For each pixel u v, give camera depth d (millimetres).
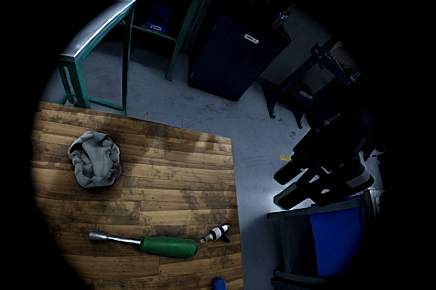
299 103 2384
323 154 153
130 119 335
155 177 313
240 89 1700
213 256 302
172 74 1619
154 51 1641
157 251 246
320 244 1016
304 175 169
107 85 1255
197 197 335
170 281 254
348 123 151
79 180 226
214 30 1125
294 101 2477
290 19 1462
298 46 1756
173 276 259
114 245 240
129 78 1375
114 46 1437
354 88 132
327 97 2276
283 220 1288
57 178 236
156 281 245
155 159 326
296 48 1783
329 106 2237
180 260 275
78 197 242
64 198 231
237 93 1754
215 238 300
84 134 260
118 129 315
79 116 289
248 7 1199
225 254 313
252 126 1854
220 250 312
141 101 1341
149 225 276
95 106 1147
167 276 255
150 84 1450
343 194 128
